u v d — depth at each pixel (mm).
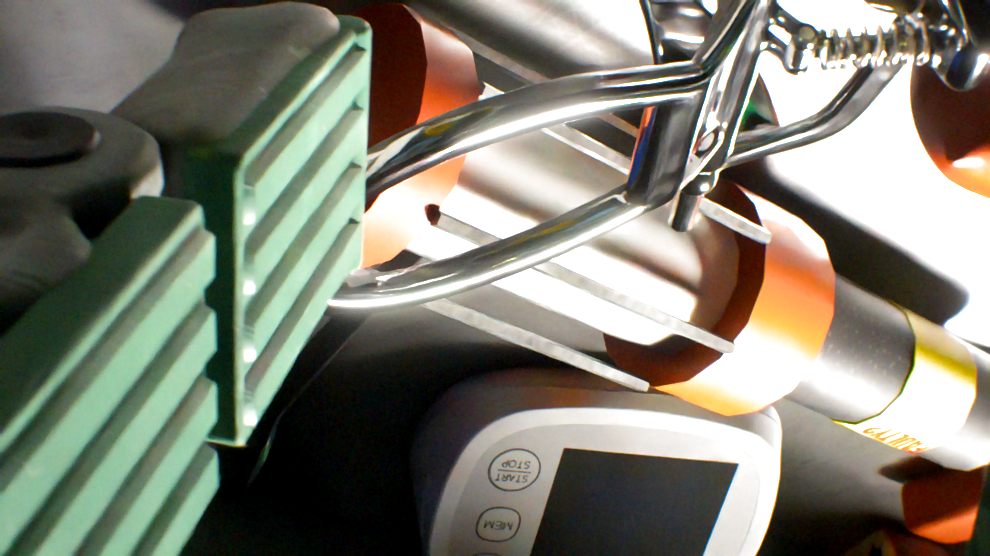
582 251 376
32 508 64
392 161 206
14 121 89
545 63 389
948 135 313
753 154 285
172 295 79
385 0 366
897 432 471
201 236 84
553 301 389
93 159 86
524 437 535
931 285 496
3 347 68
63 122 89
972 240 470
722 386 413
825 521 695
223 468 555
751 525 572
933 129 318
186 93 96
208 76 99
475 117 207
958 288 498
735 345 399
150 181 87
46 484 66
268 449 529
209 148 91
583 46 383
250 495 653
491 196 357
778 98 403
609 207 246
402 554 697
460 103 339
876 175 437
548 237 246
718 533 571
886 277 491
